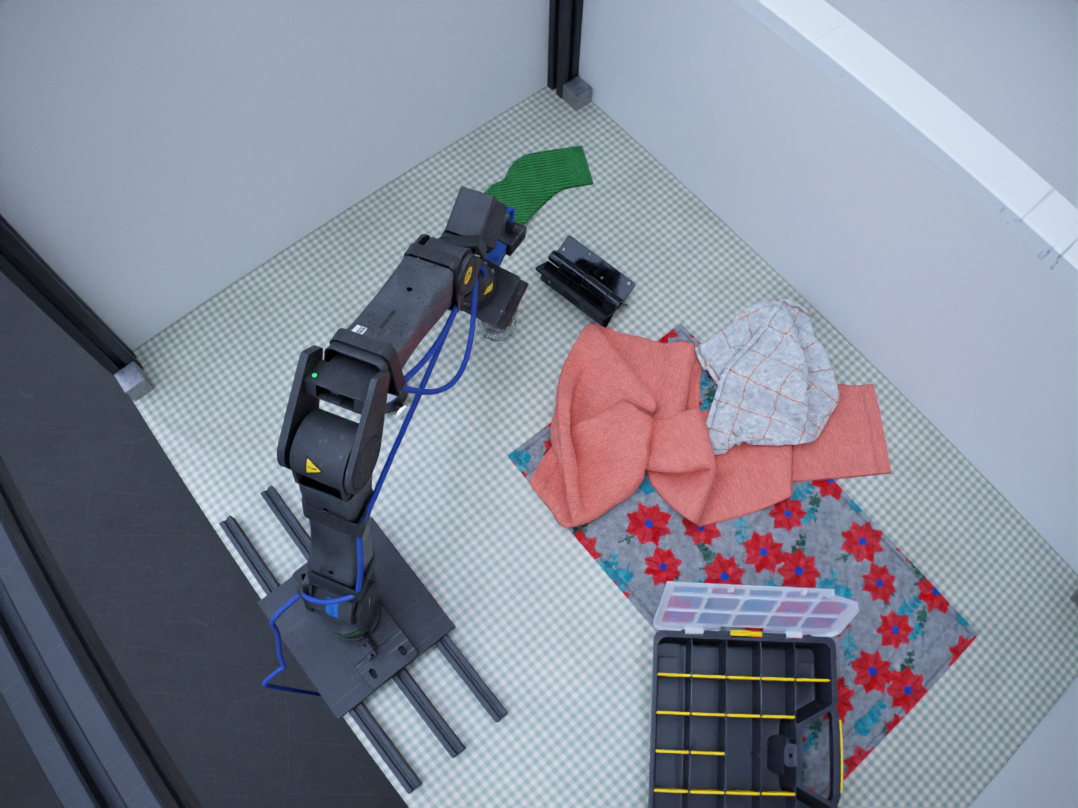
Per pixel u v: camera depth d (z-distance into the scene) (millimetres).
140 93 901
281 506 1116
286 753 1767
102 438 2056
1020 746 1015
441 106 1299
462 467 1165
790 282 1290
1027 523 1143
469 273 905
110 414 2083
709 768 1004
